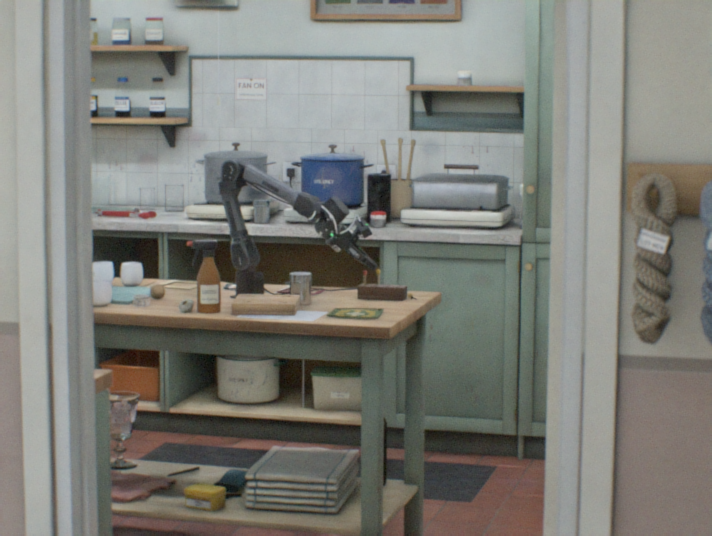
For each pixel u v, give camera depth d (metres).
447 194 6.899
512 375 6.715
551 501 2.983
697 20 2.694
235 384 7.207
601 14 2.720
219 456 6.780
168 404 7.142
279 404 7.227
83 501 3.139
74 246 3.069
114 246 7.481
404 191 7.208
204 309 5.085
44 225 3.026
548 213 6.608
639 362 2.786
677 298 2.757
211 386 7.590
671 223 2.669
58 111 3.004
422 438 5.543
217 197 7.153
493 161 7.260
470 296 6.730
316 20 7.399
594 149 2.750
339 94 7.403
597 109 2.740
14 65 3.016
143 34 7.617
